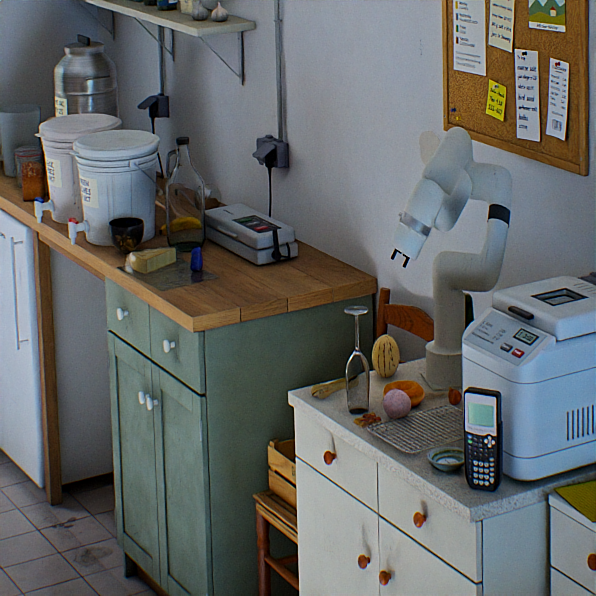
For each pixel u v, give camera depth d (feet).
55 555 19.182
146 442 17.590
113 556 19.109
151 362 17.212
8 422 21.298
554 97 14.123
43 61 22.413
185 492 16.843
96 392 20.701
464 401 12.506
